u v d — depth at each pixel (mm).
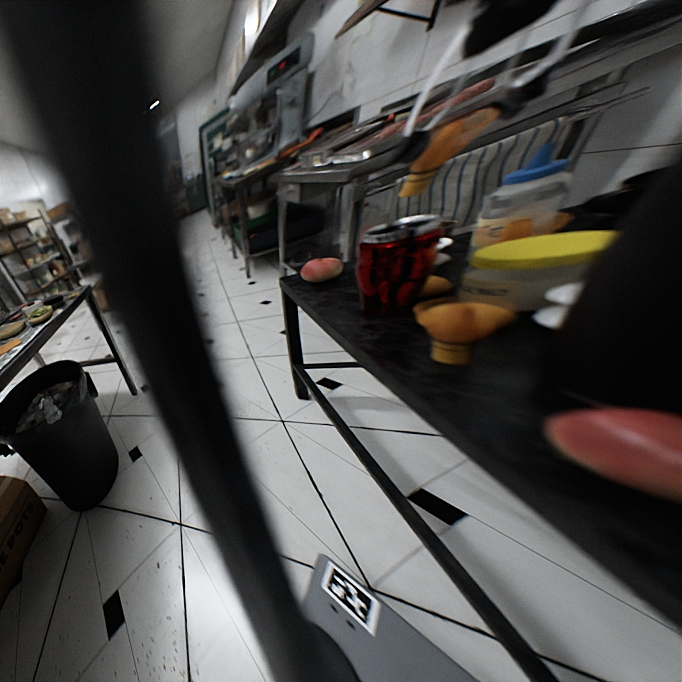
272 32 2531
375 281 582
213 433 125
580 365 389
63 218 2138
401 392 483
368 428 997
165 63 75
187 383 107
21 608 955
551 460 371
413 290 573
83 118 66
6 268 3974
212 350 114
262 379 1305
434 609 699
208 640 743
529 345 486
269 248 2227
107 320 2922
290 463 966
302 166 1447
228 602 772
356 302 686
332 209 2002
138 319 96
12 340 853
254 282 2268
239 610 757
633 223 336
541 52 1013
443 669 558
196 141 7722
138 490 1067
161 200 82
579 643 657
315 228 2145
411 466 889
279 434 1056
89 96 64
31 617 925
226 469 136
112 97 67
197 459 130
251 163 2302
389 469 893
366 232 580
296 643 205
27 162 5250
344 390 1135
